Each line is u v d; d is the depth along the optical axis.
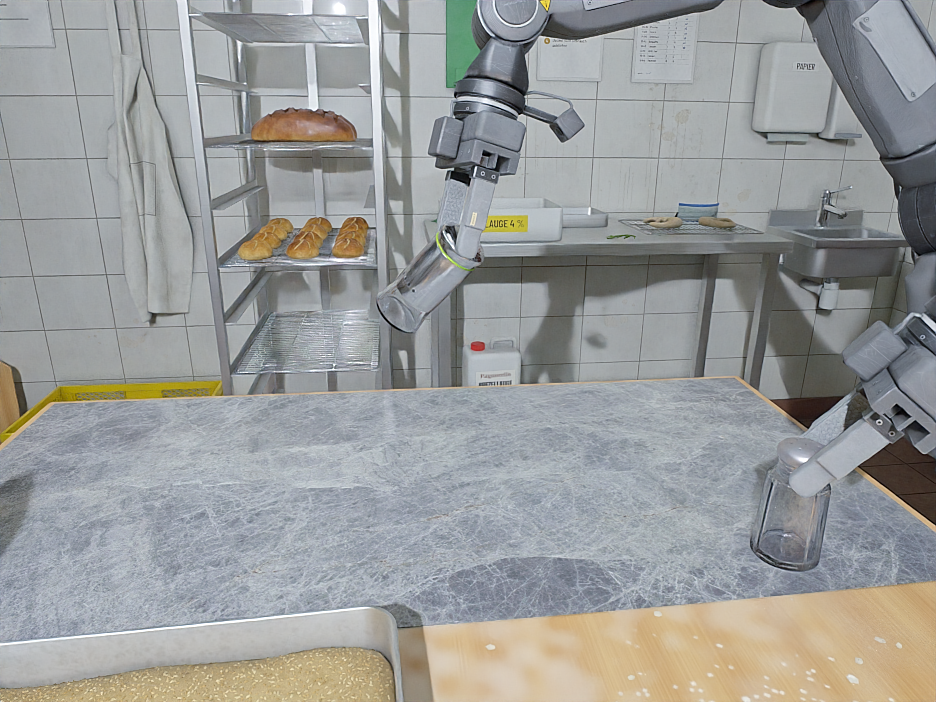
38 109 2.110
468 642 0.439
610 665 0.421
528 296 2.523
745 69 2.340
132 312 2.362
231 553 0.524
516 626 0.454
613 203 2.444
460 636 0.444
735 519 0.575
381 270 1.745
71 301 2.323
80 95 2.114
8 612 0.456
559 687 0.405
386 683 0.376
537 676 0.413
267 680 0.376
